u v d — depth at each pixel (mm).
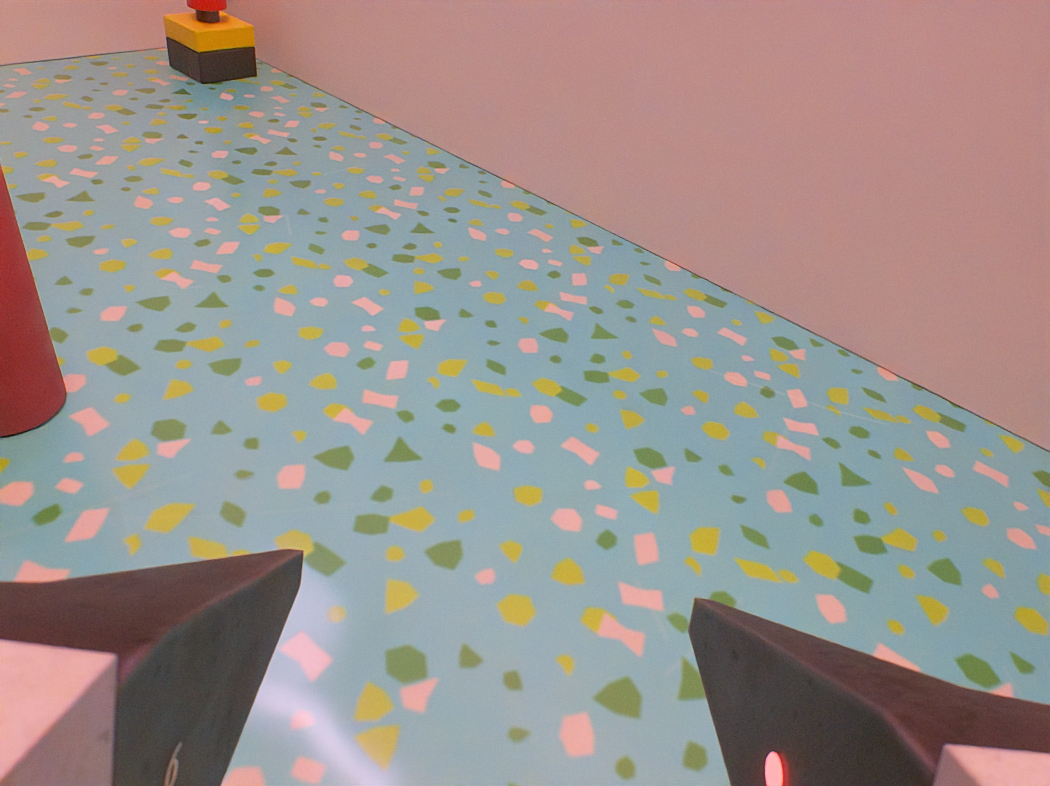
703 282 583
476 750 271
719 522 379
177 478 351
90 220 527
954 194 447
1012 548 394
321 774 256
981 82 415
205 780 78
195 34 745
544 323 504
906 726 63
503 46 626
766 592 348
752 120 511
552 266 569
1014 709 71
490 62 642
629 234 618
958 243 457
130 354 418
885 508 405
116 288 466
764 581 353
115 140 638
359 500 357
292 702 275
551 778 266
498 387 441
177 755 68
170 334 437
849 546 379
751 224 543
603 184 616
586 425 425
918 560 378
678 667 310
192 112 712
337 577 321
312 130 717
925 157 450
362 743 267
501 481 381
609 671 304
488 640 307
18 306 329
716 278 581
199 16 768
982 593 366
